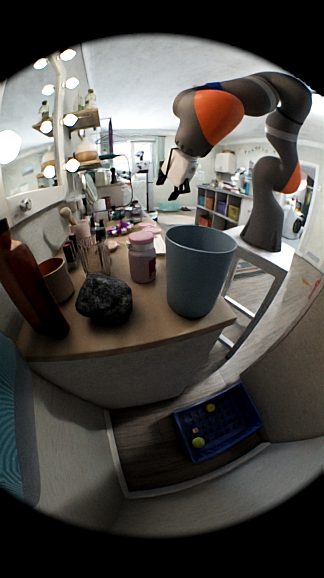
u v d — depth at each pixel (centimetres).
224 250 24.6
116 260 43.6
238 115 14.3
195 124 19.6
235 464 32.2
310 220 177.4
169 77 59.6
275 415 39.7
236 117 14.9
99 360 24.4
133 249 30.3
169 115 182.1
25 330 23.7
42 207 33.4
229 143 300.1
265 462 21.3
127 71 45.7
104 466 29.4
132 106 141.0
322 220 148.7
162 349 26.7
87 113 37.3
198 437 50.4
